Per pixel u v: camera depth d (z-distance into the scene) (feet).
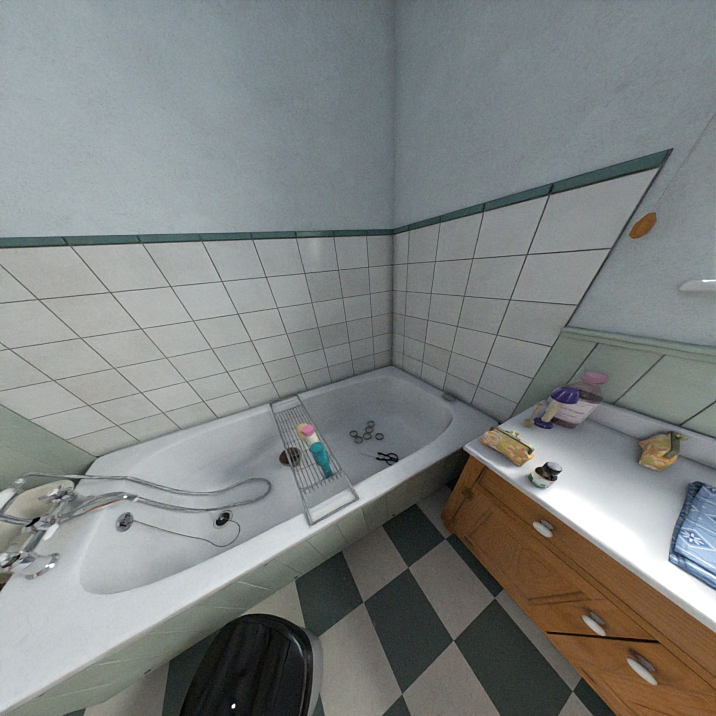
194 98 1.673
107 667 1.488
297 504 2.995
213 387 2.980
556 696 1.760
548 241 1.639
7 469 2.383
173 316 2.337
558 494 1.283
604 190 1.325
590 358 1.700
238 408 3.351
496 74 1.535
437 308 2.837
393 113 2.287
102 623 1.374
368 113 2.194
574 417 1.653
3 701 1.140
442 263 2.499
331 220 2.564
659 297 1.330
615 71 1.155
